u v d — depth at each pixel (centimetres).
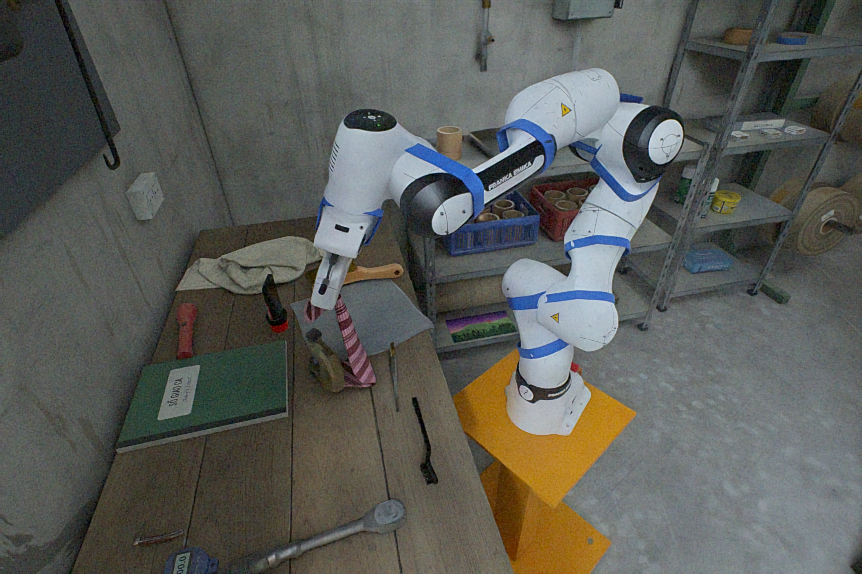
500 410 110.1
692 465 168.0
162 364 96.9
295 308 113.6
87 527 73.4
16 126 67.6
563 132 69.9
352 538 67.8
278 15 164.7
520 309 91.8
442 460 78.0
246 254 128.2
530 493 119.7
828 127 220.0
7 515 58.2
